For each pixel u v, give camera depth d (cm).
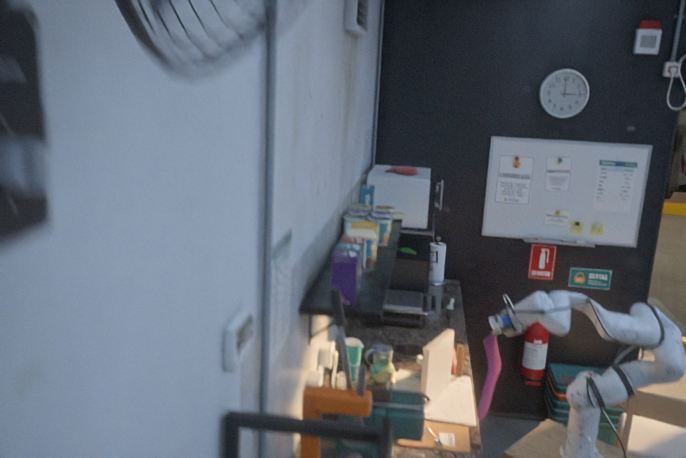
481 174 392.9
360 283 206.2
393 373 259.4
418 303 327.9
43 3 56.9
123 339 77.3
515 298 407.4
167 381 92.2
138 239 79.1
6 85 45.0
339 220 268.2
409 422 192.4
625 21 364.4
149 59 78.4
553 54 372.8
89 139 66.0
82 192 65.5
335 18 216.8
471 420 240.1
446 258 407.2
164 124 84.2
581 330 406.7
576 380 218.8
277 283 157.5
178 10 86.0
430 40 379.3
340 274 190.8
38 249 58.8
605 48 368.7
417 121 390.6
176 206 90.3
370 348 299.3
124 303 76.7
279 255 157.2
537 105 380.0
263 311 141.2
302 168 179.5
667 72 363.4
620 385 207.1
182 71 40.4
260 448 148.8
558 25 369.1
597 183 384.3
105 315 72.3
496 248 401.8
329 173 230.3
